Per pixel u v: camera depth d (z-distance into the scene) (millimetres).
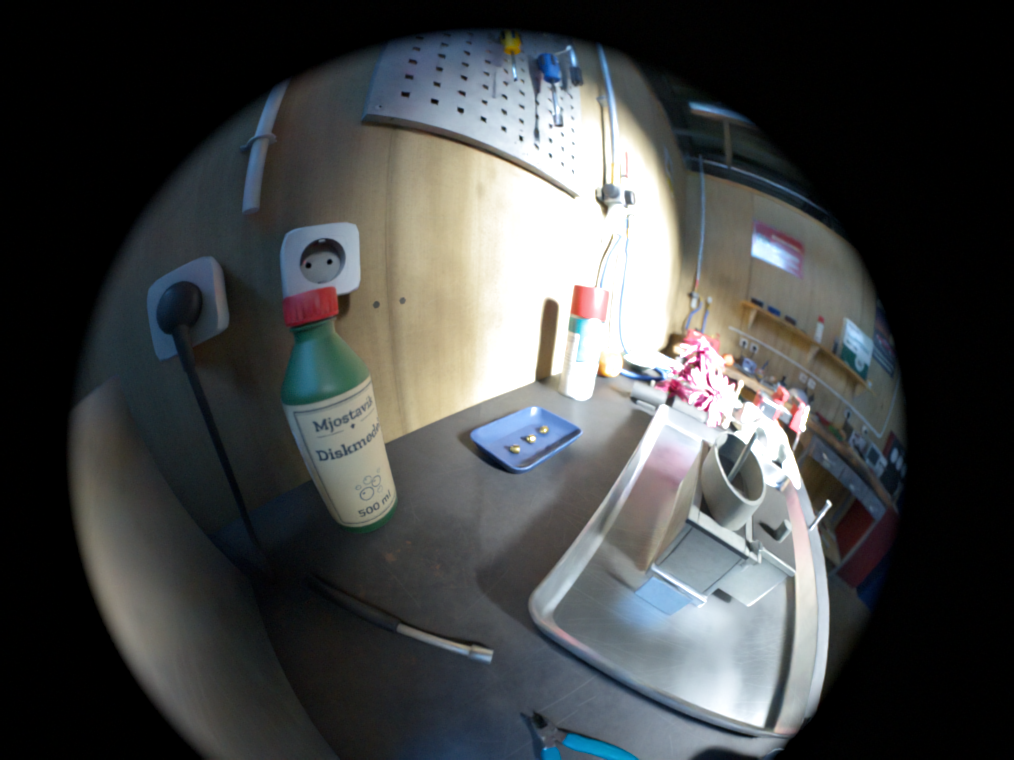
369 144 108
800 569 118
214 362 131
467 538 213
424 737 83
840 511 645
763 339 1088
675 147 495
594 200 362
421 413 347
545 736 82
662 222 701
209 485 160
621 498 243
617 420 391
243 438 181
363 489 181
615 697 101
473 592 173
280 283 148
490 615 159
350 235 139
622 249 538
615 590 166
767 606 113
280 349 179
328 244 141
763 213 496
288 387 126
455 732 88
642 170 413
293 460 236
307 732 54
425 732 86
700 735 51
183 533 70
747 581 115
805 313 658
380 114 78
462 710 102
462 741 83
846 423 536
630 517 226
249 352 156
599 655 126
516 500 250
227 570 105
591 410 414
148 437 88
